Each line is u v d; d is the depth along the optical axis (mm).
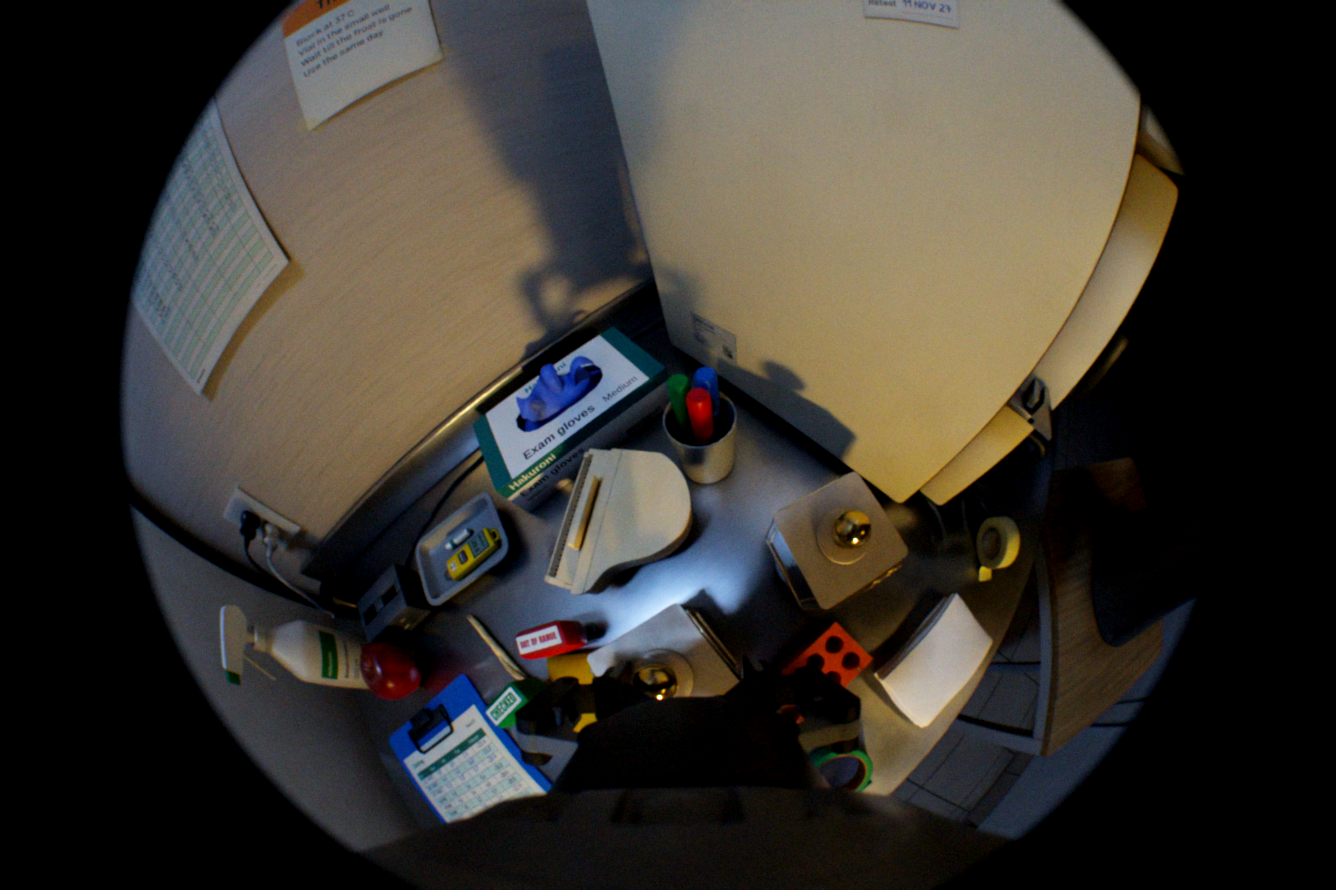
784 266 214
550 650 190
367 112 118
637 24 123
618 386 355
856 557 182
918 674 159
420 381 323
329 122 93
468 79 165
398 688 166
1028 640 516
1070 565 184
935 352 155
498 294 343
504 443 331
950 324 137
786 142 142
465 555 298
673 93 163
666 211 269
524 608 274
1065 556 196
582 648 245
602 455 292
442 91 157
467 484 384
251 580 148
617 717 61
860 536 168
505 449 325
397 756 125
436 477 388
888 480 259
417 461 353
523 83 203
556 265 376
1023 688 394
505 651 244
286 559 215
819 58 88
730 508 317
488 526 338
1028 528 210
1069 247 56
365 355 253
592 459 291
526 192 292
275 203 94
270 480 184
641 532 236
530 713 76
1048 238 64
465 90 172
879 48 64
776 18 80
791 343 262
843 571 181
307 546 249
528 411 342
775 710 106
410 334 286
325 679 122
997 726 152
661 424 397
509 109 216
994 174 70
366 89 99
